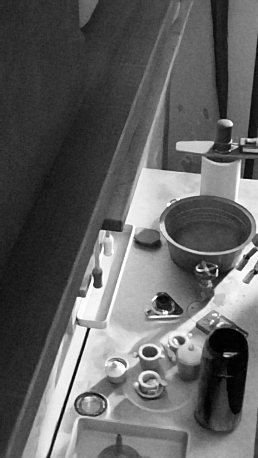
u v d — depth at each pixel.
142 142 1.191
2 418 0.341
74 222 0.446
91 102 0.549
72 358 2.044
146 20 0.652
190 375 2.009
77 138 0.513
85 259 0.440
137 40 0.623
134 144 1.187
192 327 2.179
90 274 1.933
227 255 2.285
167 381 2.032
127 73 0.581
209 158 2.597
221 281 2.321
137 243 2.456
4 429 0.337
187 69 3.394
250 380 2.032
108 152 0.500
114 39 0.625
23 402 0.348
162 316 2.199
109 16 0.659
